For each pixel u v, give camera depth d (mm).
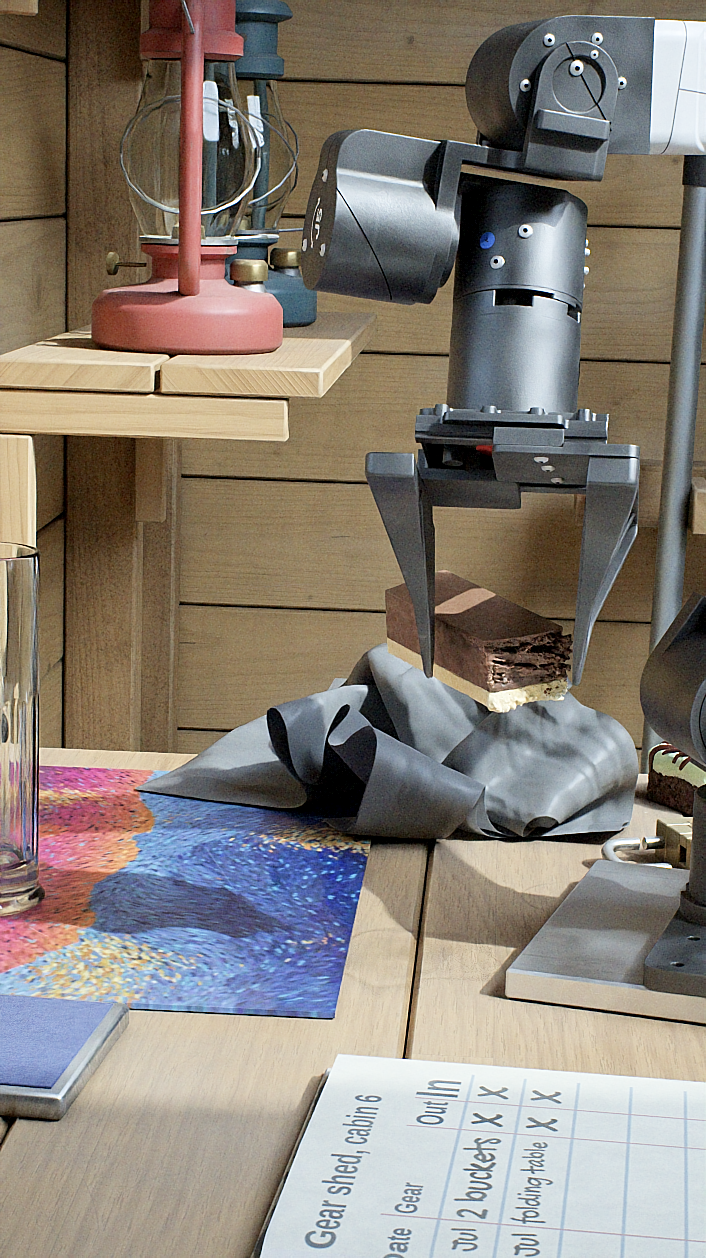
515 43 1019
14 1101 937
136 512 2248
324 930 1172
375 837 1351
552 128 1007
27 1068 958
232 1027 1045
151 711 2598
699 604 1135
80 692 2316
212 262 1688
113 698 2315
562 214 1040
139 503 2246
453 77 2501
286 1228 817
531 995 1086
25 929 1160
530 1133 904
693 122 1036
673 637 1136
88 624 2303
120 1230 843
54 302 2197
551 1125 913
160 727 2600
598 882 1226
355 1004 1079
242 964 1118
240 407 1584
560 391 1028
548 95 1009
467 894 1249
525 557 2588
